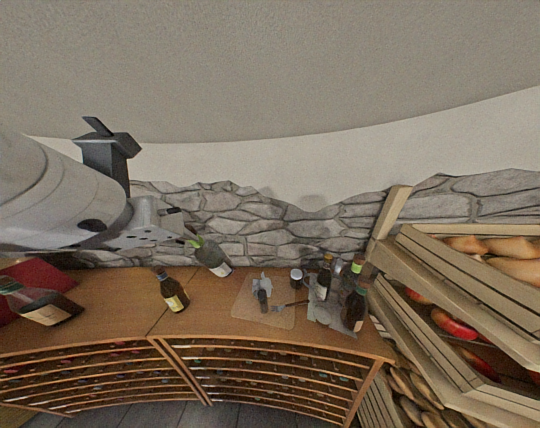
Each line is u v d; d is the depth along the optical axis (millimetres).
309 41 301
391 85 372
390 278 673
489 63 369
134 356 757
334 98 385
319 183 560
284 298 653
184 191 639
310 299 644
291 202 613
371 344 509
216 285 747
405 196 518
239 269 836
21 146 113
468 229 525
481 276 372
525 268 408
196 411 1066
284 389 853
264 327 559
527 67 389
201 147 537
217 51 315
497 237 508
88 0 296
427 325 496
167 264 917
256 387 866
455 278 412
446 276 429
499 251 489
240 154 534
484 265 367
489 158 494
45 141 598
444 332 557
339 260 699
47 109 487
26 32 350
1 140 109
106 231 165
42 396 1015
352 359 580
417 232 497
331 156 509
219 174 581
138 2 284
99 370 834
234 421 1016
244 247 783
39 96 457
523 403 420
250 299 660
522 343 333
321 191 576
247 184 591
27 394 939
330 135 479
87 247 191
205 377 836
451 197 555
